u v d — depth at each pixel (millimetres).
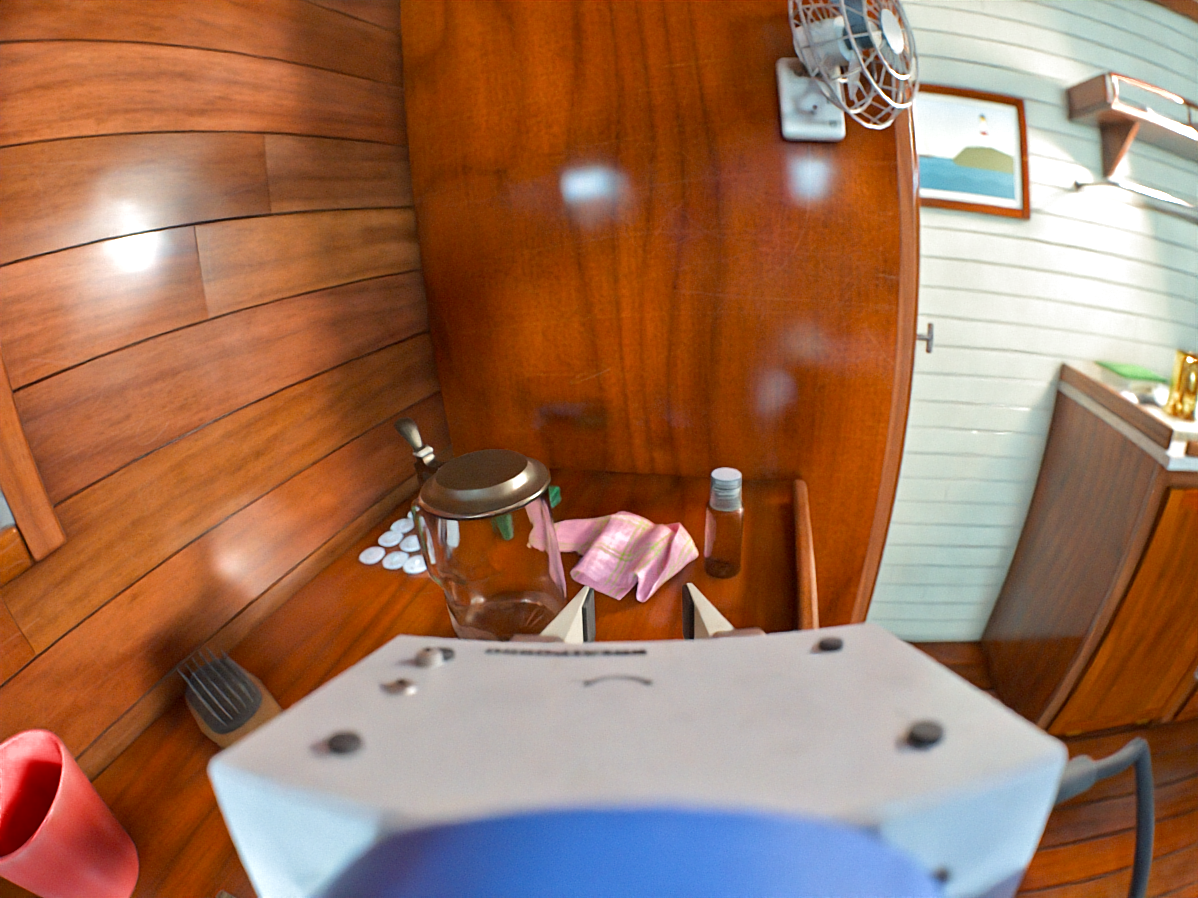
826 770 56
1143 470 590
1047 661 845
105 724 237
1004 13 620
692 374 594
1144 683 658
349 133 475
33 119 151
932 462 1128
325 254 480
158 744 259
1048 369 931
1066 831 611
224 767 52
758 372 569
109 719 241
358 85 468
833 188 460
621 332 600
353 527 554
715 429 612
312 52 388
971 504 1129
